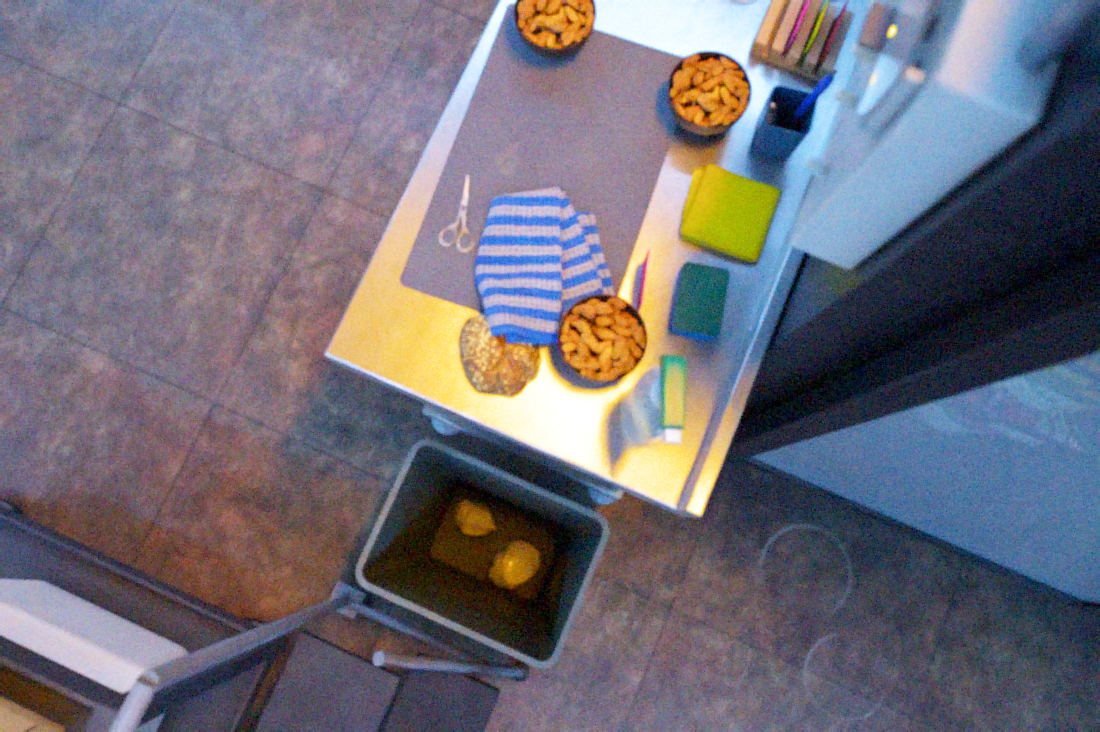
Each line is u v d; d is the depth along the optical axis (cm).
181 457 194.1
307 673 137.7
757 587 189.4
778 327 102.8
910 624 188.1
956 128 52.9
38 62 213.2
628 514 192.4
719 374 107.2
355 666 138.0
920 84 52.8
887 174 60.9
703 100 107.1
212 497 192.4
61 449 194.3
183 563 189.5
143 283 202.1
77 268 202.7
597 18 116.8
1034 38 48.1
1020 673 186.2
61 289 201.7
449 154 112.5
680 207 111.5
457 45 215.0
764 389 121.1
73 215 205.3
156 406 196.4
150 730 159.5
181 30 215.2
